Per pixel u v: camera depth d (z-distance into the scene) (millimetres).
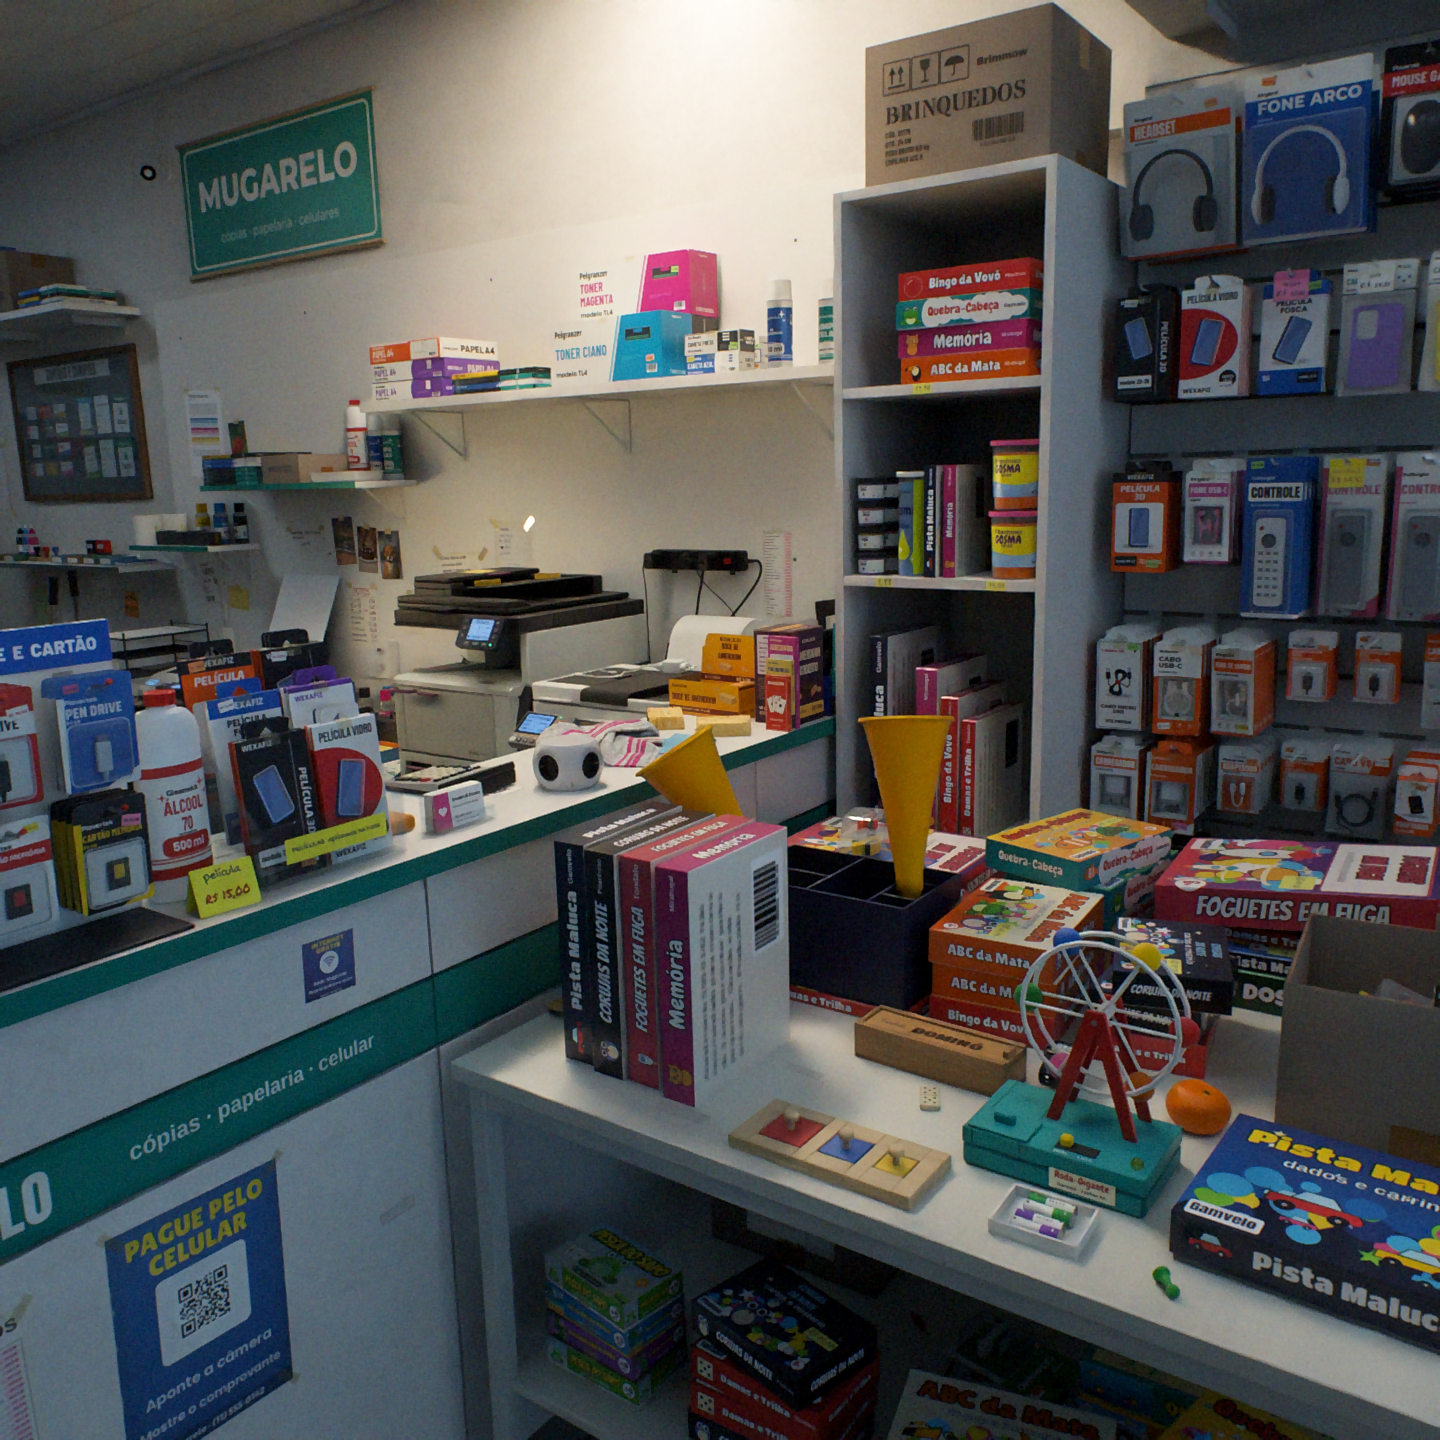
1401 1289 1071
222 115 4051
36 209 4806
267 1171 1482
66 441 4968
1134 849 1884
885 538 2376
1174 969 1546
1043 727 2177
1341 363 2029
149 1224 1364
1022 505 2151
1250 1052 1613
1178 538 2259
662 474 3236
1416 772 2009
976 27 2067
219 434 4335
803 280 2895
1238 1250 1155
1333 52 2082
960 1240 1238
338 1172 1571
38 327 4785
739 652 2518
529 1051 1672
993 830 2375
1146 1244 1223
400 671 3993
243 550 4376
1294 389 2072
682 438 3178
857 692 2439
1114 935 1338
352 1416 1630
